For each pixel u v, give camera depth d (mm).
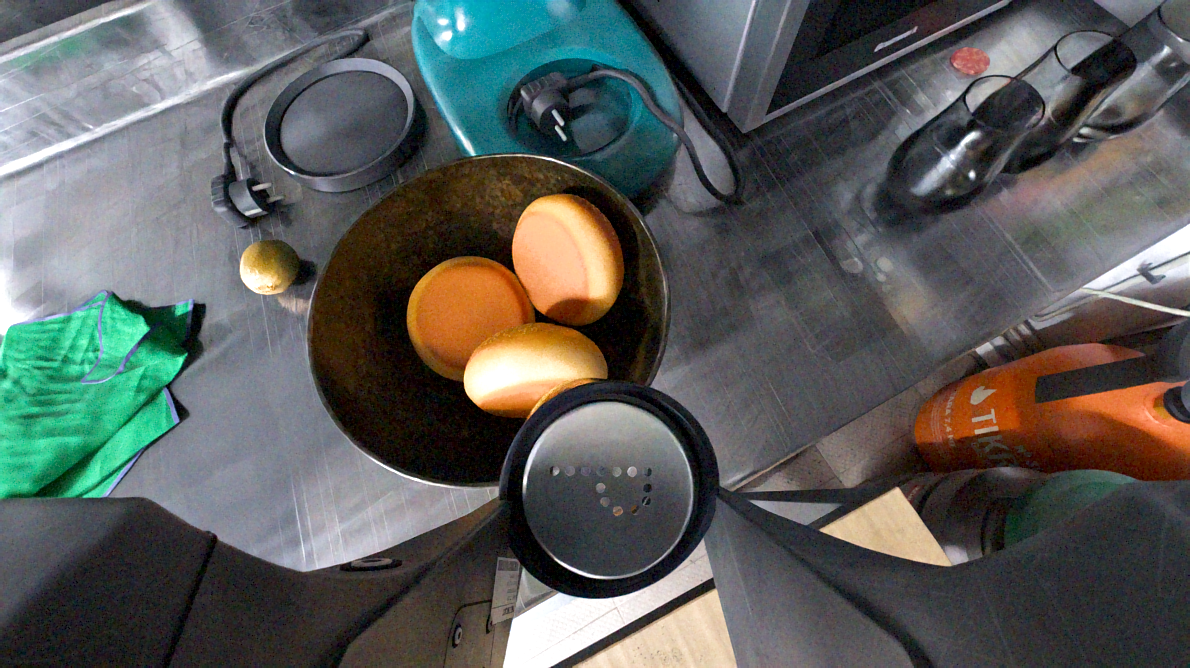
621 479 113
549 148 451
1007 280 410
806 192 451
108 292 458
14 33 467
